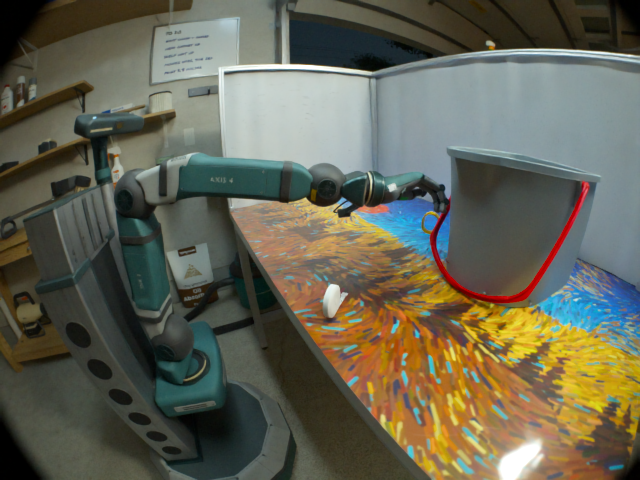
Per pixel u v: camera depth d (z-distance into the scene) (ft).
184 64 4.037
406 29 5.972
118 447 2.043
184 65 4.047
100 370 1.106
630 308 0.974
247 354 4.347
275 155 3.653
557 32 4.096
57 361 3.079
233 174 1.288
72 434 1.824
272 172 1.323
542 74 1.598
